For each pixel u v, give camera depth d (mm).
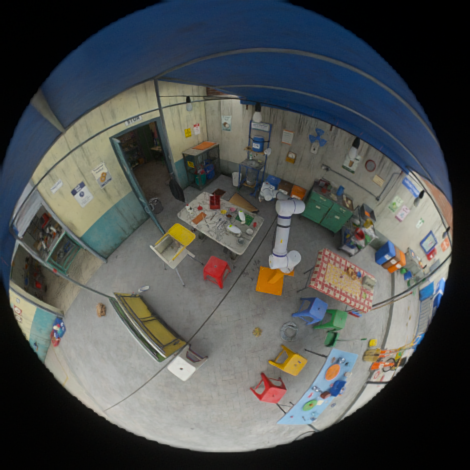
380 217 1778
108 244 2301
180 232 1890
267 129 2363
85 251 2424
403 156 593
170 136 2503
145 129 4223
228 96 2223
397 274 1556
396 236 1545
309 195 2633
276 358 1204
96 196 1738
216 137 3280
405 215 1171
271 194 1673
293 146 2345
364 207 1926
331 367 611
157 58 237
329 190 2130
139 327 1186
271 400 599
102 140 1386
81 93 155
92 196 1663
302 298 1809
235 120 2641
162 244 1834
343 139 1576
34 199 586
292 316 1691
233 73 804
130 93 1259
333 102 787
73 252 2364
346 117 1036
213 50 364
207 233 1854
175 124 2421
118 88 451
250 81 1030
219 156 3569
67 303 1439
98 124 1167
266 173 3220
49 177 789
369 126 775
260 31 112
